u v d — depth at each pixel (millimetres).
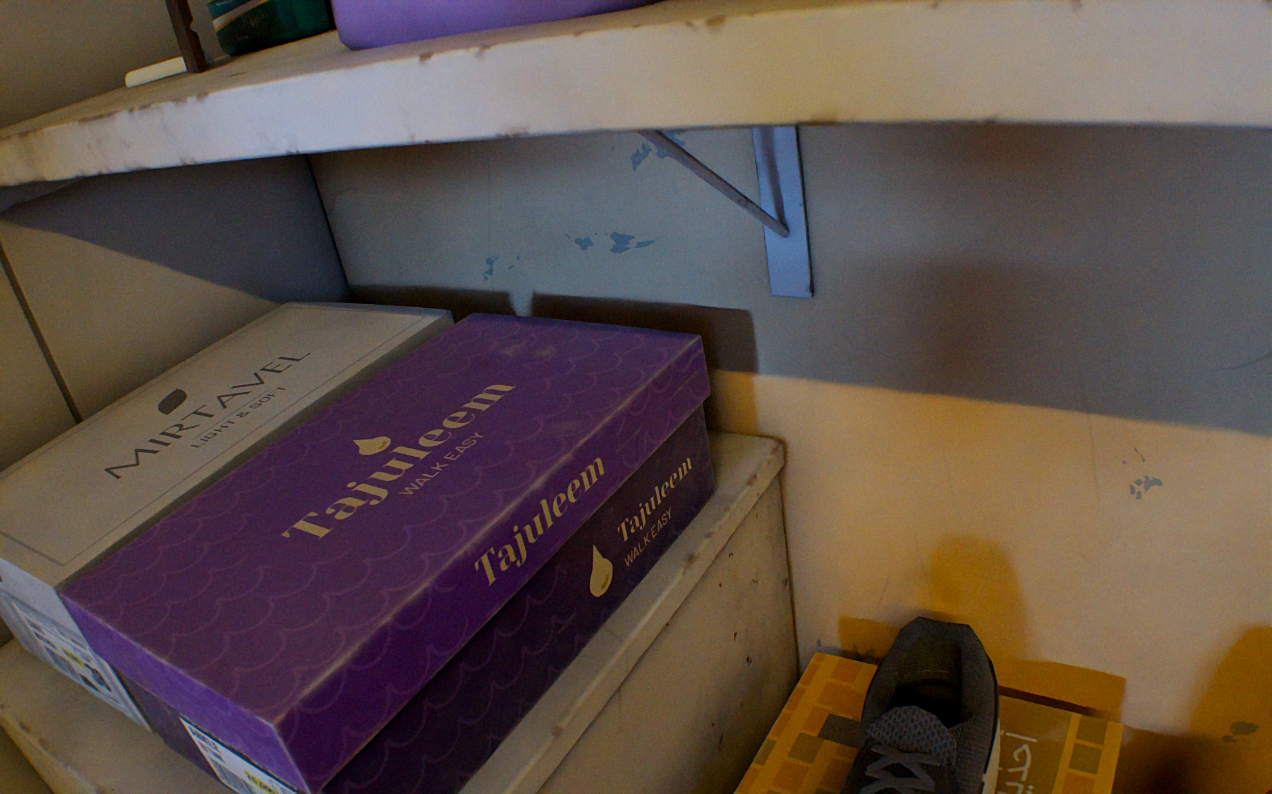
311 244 697
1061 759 476
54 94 506
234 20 521
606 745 447
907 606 599
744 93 191
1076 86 155
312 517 390
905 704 483
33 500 452
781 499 609
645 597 466
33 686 475
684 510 507
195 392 543
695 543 498
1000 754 489
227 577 360
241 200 636
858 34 171
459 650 356
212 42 594
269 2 507
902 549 577
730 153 498
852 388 535
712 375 586
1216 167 370
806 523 609
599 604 446
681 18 193
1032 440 489
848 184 471
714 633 539
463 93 230
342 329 591
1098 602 517
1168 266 403
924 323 489
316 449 446
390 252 688
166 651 322
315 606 334
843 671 570
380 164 645
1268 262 376
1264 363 399
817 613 647
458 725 366
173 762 410
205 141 298
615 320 605
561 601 418
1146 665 520
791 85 184
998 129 415
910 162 447
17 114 489
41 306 521
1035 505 508
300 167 677
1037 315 452
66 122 346
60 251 527
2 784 522
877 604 612
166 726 395
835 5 173
